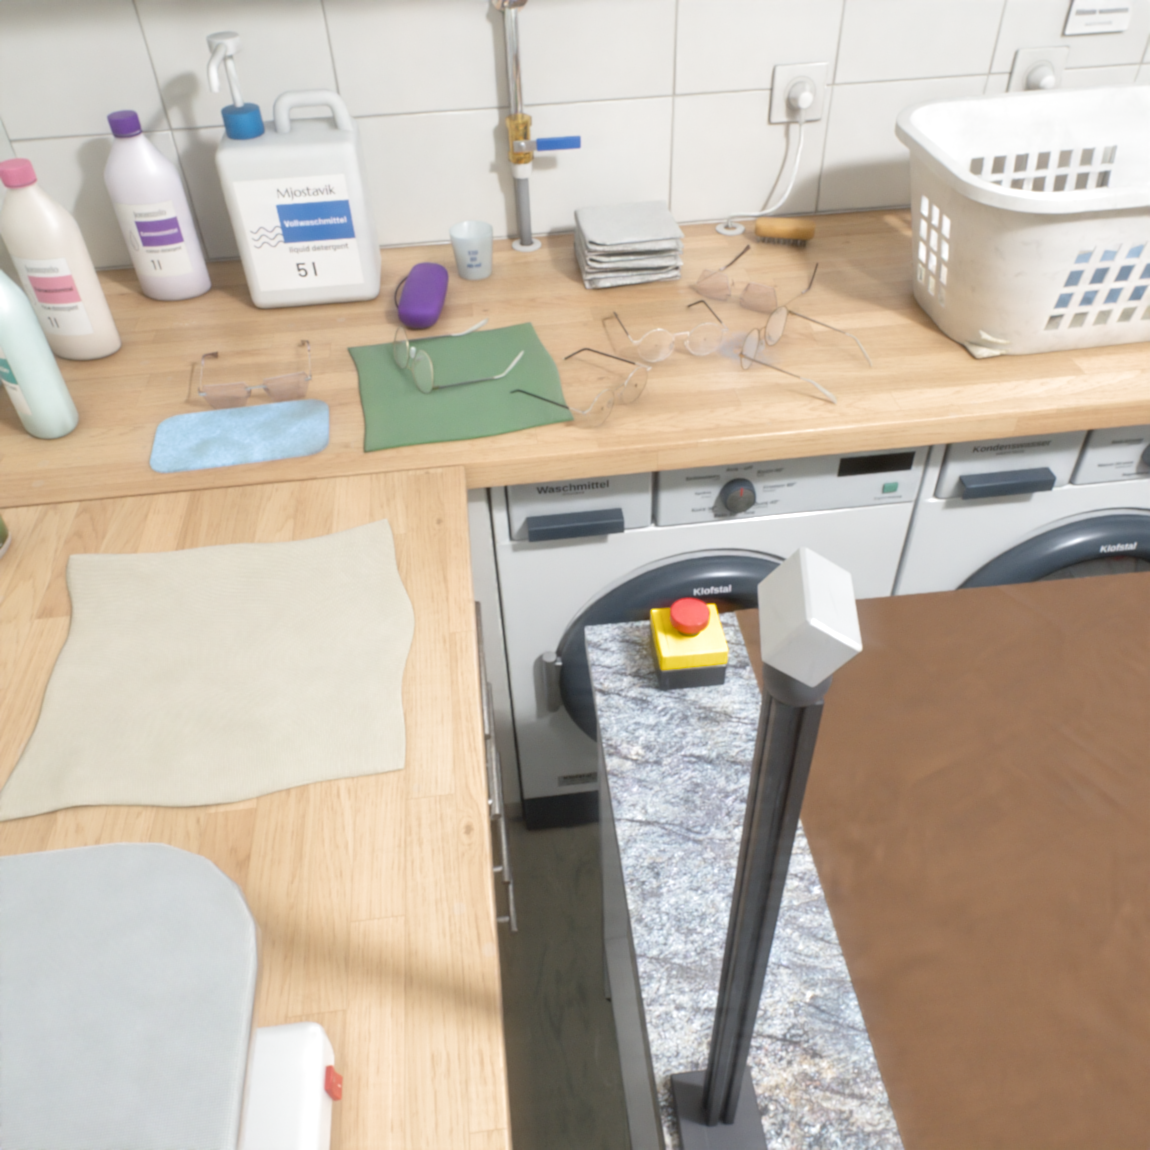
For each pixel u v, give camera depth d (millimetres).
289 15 1410
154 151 1406
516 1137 1490
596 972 1673
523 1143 1483
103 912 641
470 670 955
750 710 1009
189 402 1317
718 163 1626
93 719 921
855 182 1676
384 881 792
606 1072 1555
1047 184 1476
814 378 1321
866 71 1558
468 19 1441
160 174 1411
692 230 1668
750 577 1429
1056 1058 754
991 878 865
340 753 885
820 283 1518
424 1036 702
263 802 850
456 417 1272
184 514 1143
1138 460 1421
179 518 1138
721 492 1358
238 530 1119
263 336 1442
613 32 1476
